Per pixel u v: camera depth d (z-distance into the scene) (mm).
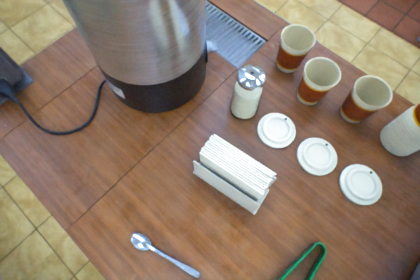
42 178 590
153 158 609
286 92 676
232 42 773
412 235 550
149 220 558
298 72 699
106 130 634
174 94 582
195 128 637
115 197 575
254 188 459
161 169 599
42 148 616
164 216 561
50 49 722
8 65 610
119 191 580
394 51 1855
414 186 588
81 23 421
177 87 566
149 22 397
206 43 600
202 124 641
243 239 545
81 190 581
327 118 649
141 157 609
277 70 701
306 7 2005
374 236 549
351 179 582
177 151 615
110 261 528
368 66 1807
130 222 556
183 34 454
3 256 1356
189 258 531
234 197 546
